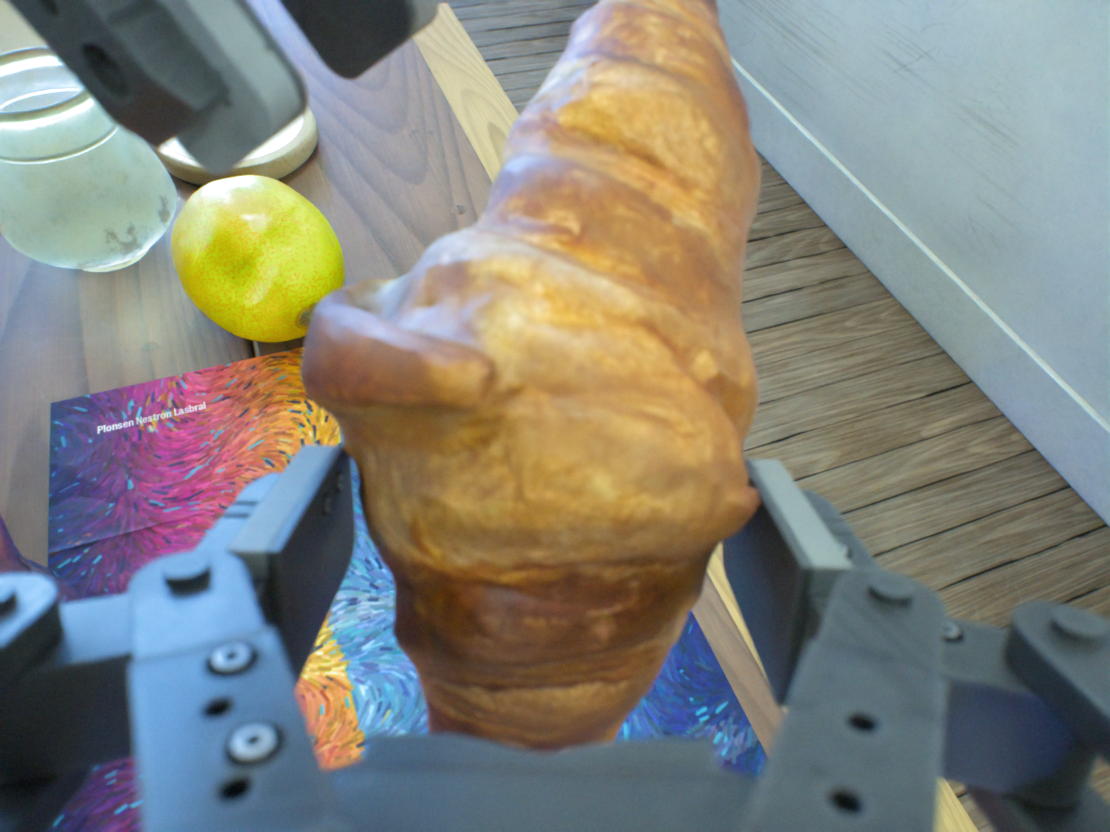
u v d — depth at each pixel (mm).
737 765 277
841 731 63
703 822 61
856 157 1613
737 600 127
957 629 93
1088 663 80
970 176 1361
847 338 1511
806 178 1759
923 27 1374
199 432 357
